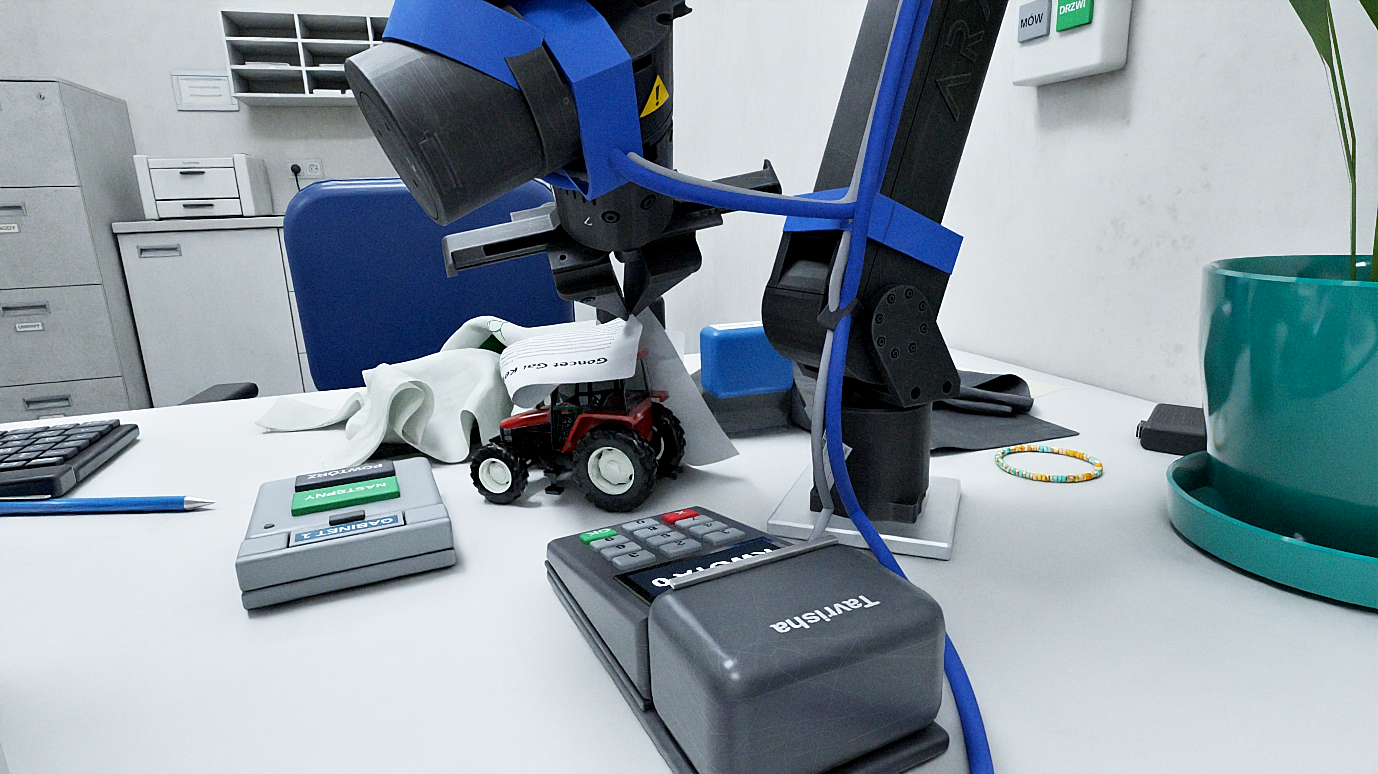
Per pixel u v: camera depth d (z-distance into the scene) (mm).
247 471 509
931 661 216
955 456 491
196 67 3085
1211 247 546
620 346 407
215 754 242
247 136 3194
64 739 252
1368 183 451
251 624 318
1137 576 333
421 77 239
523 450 455
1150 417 510
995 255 759
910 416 366
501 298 1212
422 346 1214
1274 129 497
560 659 286
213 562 376
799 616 210
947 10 332
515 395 407
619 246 350
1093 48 588
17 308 2575
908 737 226
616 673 263
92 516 440
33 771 237
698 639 203
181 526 422
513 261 1197
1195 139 549
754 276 1346
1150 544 362
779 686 192
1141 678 264
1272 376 312
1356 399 289
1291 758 225
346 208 1126
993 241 759
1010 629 296
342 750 242
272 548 331
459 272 1187
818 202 312
